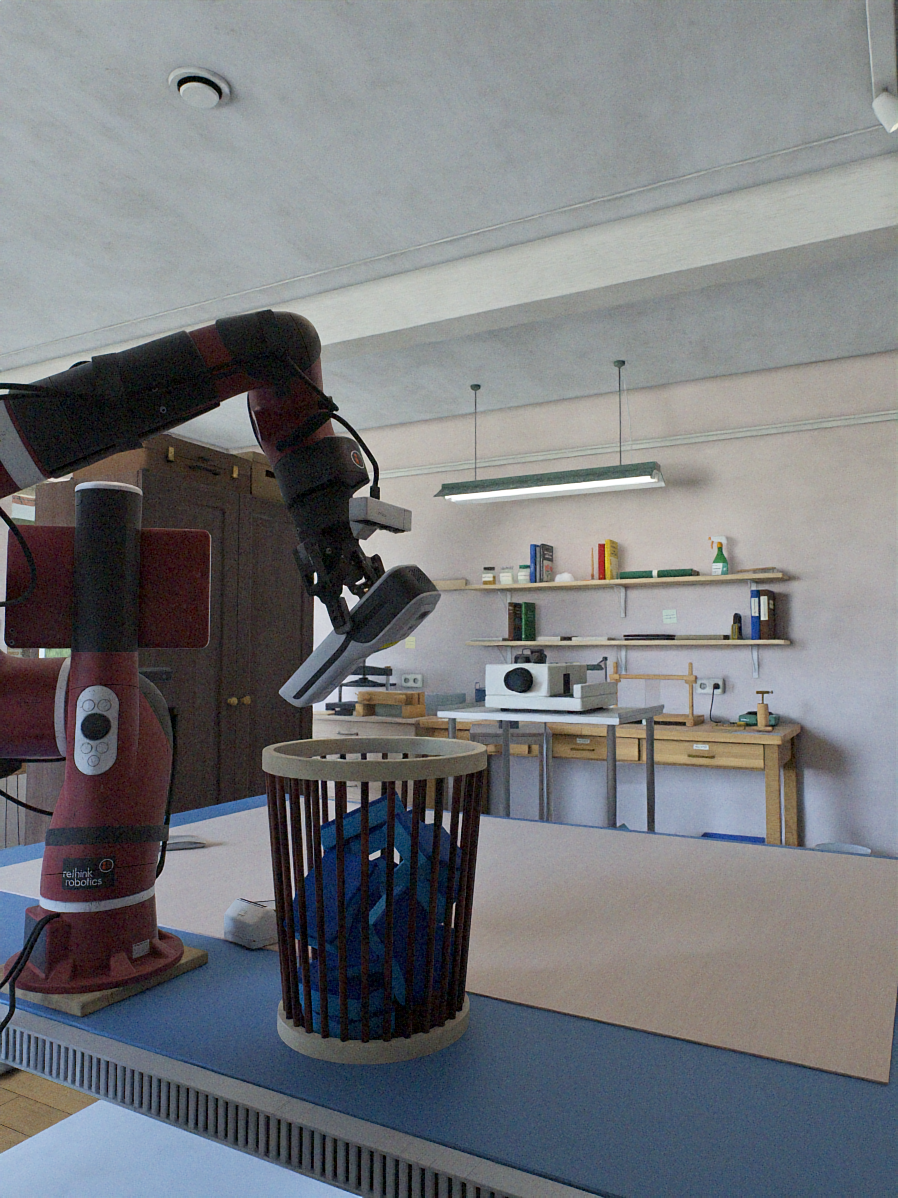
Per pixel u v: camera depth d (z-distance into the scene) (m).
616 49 2.192
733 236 2.862
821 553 4.490
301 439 0.968
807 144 2.597
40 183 2.819
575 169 2.737
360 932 0.906
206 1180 1.636
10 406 0.810
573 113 2.452
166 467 3.115
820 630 4.471
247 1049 0.878
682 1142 0.712
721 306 3.821
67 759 1.067
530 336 4.185
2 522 4.883
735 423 4.737
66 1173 1.657
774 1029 0.918
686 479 4.848
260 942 1.171
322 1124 0.744
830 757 4.414
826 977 1.065
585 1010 0.967
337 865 0.853
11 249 3.281
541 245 3.198
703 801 4.704
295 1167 0.749
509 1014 0.963
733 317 3.947
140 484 2.922
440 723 4.693
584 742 4.319
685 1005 0.981
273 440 0.992
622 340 4.238
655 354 4.438
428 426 5.683
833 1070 0.828
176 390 0.836
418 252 3.305
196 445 3.256
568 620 5.137
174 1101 0.822
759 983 1.046
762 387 4.679
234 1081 0.819
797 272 3.479
